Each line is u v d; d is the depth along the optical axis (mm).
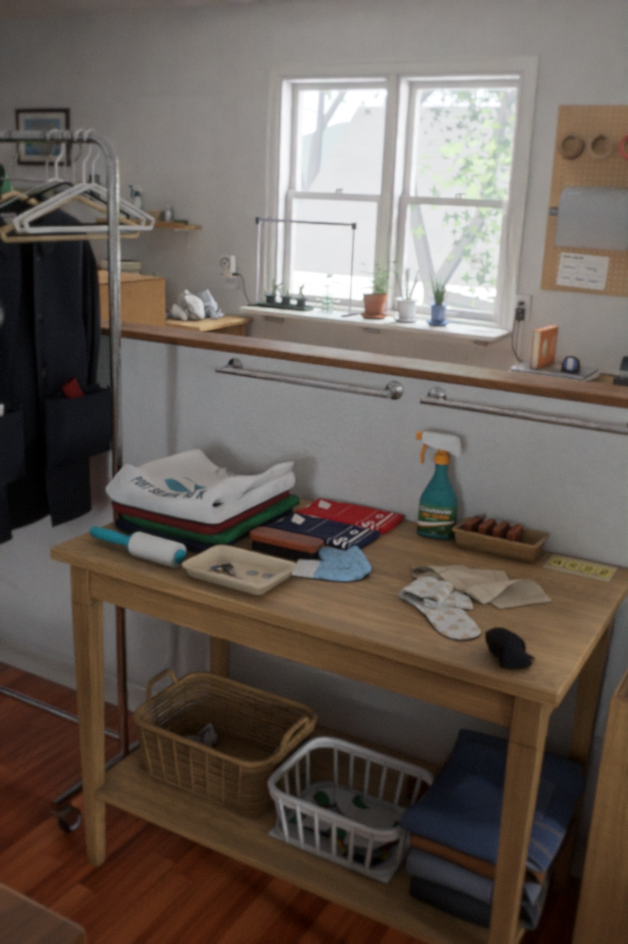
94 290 2312
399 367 2021
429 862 1701
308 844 1847
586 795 2045
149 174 5116
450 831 1670
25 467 2277
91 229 1972
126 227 2068
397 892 1751
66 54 5208
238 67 4698
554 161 4020
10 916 466
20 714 2650
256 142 4745
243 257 4940
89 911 1938
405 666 1537
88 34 5104
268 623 1659
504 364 4370
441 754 2208
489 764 1876
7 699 2724
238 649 2446
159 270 5230
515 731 1457
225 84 4756
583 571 1836
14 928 459
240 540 1930
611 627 1867
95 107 5193
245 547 1893
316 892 1759
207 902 1978
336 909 1974
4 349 2133
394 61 4276
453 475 2028
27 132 2005
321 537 1927
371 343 4685
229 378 2262
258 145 4744
